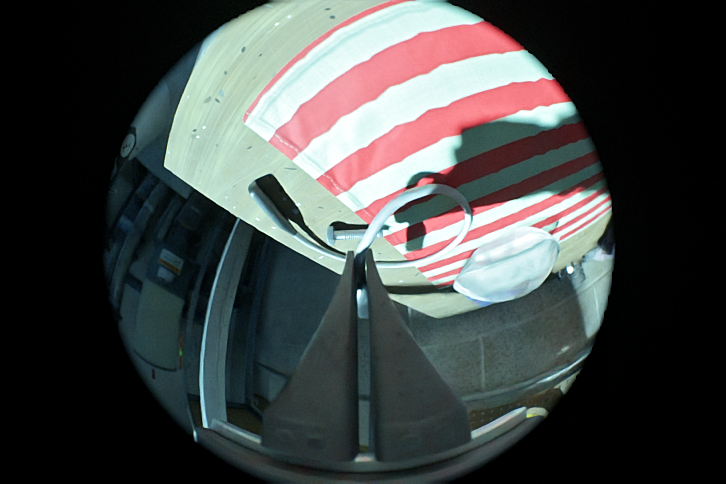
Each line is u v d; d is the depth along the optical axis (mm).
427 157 79
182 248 871
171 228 1003
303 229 130
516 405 177
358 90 54
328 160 83
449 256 159
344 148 78
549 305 264
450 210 109
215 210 1357
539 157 61
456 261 167
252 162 81
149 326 452
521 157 66
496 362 302
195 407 336
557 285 265
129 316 455
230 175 86
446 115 59
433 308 337
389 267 167
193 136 58
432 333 462
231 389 987
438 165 82
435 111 59
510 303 353
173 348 581
